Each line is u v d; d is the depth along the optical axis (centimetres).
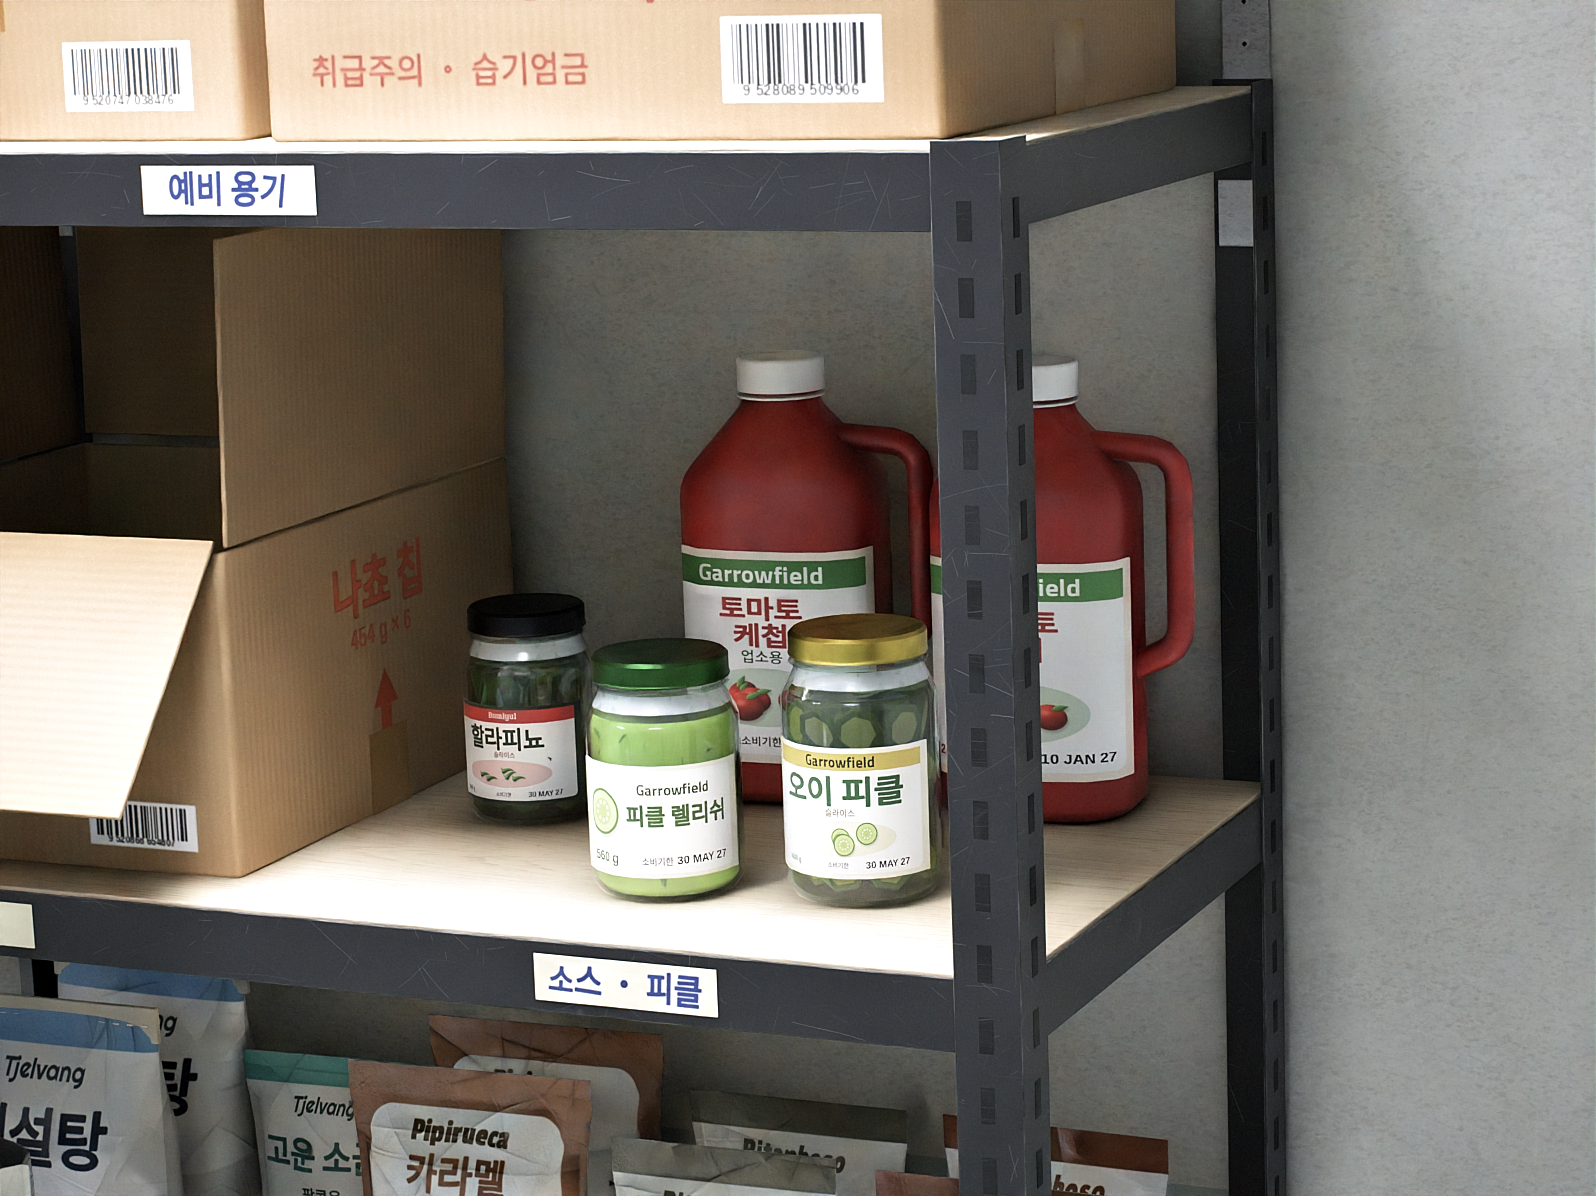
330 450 232.6
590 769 218.2
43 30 220.0
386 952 215.7
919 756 213.9
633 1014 209.9
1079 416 230.6
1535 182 227.8
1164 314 238.8
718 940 209.5
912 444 234.9
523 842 231.9
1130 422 241.0
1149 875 219.4
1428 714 236.5
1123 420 241.2
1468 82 228.3
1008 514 195.2
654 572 256.7
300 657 230.8
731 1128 249.6
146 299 263.4
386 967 215.9
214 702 224.1
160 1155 255.5
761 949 207.5
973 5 200.9
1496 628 233.8
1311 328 235.1
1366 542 236.1
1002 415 194.4
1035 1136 202.8
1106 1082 250.0
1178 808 234.2
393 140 211.0
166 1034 265.7
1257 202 230.2
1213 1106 247.2
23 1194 241.6
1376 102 230.8
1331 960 242.1
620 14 204.0
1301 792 240.8
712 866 217.2
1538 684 233.3
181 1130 264.6
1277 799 239.2
